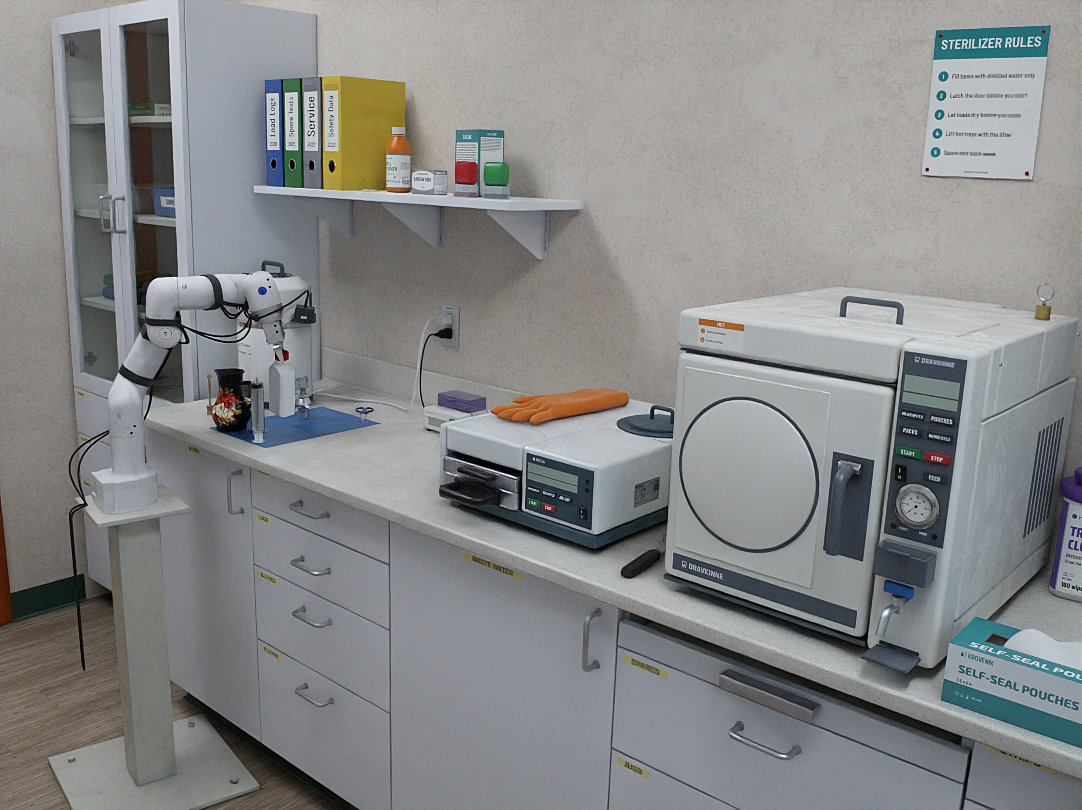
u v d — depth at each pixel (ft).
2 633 11.060
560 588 5.981
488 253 8.783
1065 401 5.550
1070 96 5.606
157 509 7.928
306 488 7.338
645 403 7.462
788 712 4.962
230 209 9.507
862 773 4.834
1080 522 5.460
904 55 6.185
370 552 7.158
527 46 8.149
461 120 8.757
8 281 10.710
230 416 8.338
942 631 4.575
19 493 11.191
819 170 6.671
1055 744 4.119
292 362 9.183
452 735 6.863
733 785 5.357
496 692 6.498
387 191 8.649
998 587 5.175
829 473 4.773
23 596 11.411
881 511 4.682
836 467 4.743
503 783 6.590
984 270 6.069
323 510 7.461
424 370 9.512
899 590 4.509
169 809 8.120
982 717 4.320
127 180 9.846
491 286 8.818
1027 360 4.844
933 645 4.563
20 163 10.587
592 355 8.188
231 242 9.578
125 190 9.856
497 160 8.110
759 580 5.115
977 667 4.328
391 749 7.360
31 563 11.429
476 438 6.501
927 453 4.427
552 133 8.115
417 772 7.191
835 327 4.776
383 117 8.936
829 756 4.942
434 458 7.874
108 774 8.545
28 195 10.708
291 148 9.083
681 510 5.366
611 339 8.036
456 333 9.171
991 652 4.311
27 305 10.905
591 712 5.967
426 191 8.300
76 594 7.991
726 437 5.083
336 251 10.172
